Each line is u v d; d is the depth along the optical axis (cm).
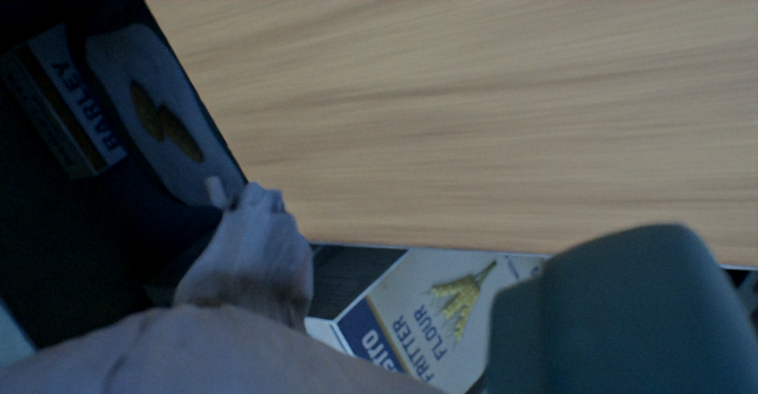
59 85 84.1
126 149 78.2
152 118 71.5
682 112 25.4
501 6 27.5
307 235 43.7
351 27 32.6
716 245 27.3
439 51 30.3
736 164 25.2
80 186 97.0
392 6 30.6
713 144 25.3
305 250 6.9
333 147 37.8
